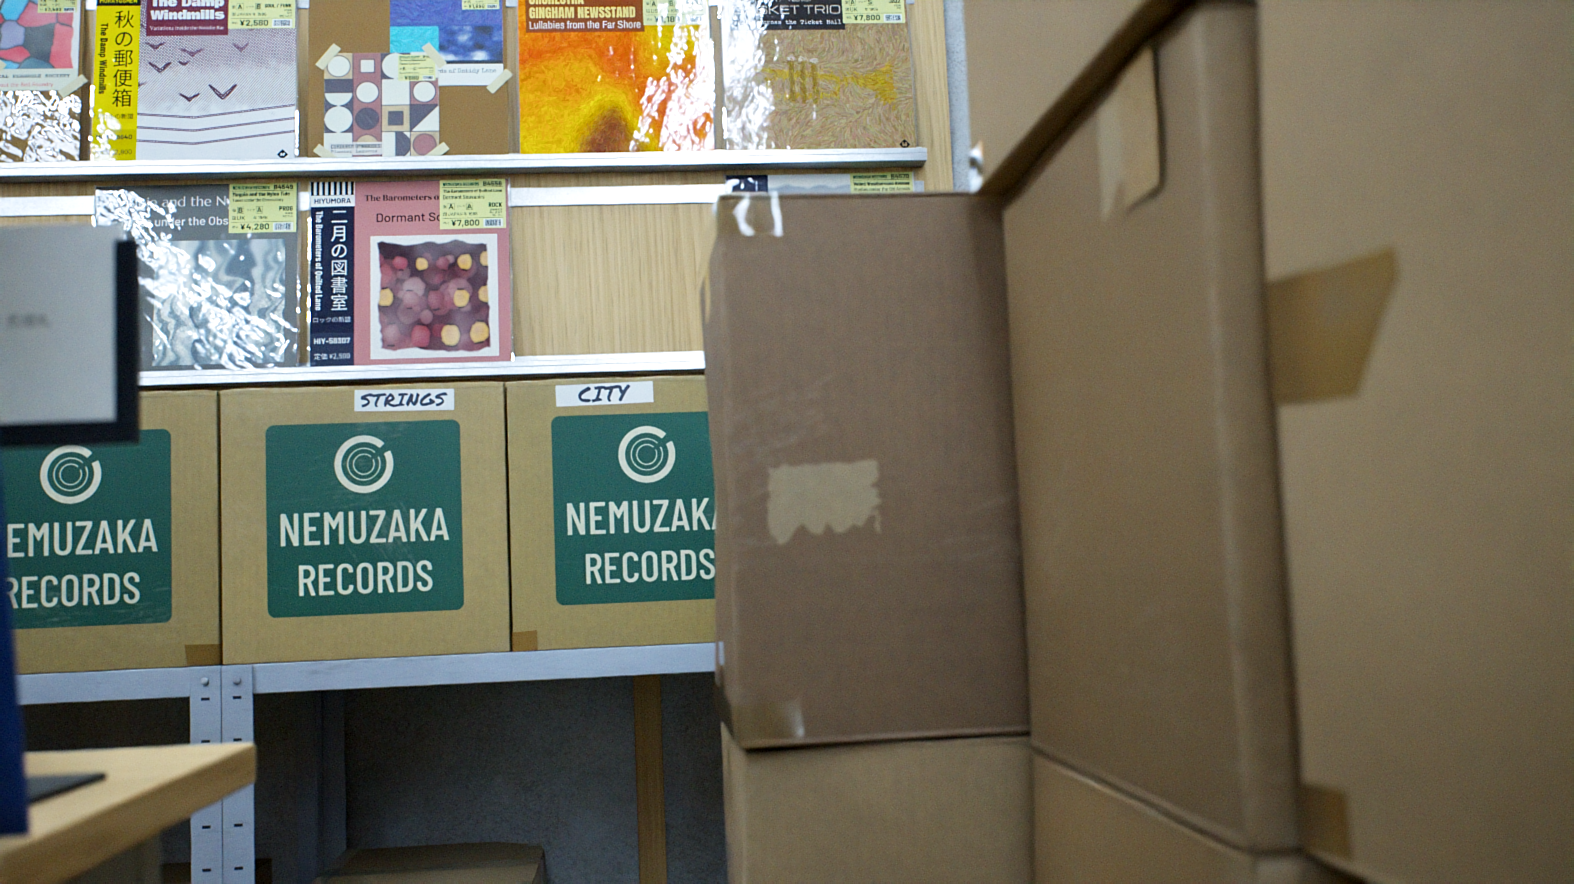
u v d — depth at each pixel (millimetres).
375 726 2300
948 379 929
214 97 2315
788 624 904
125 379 698
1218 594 579
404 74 2347
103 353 701
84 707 2265
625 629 1779
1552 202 388
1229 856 577
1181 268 608
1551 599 396
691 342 2370
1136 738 689
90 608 1728
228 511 1751
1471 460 431
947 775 908
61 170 2267
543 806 2311
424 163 2317
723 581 972
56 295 702
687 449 1806
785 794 901
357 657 1750
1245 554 568
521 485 1784
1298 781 562
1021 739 913
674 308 2373
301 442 1766
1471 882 439
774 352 918
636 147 2359
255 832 2270
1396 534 476
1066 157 773
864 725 903
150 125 2299
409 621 1759
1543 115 391
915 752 908
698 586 1791
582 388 1800
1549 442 394
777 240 925
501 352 2308
